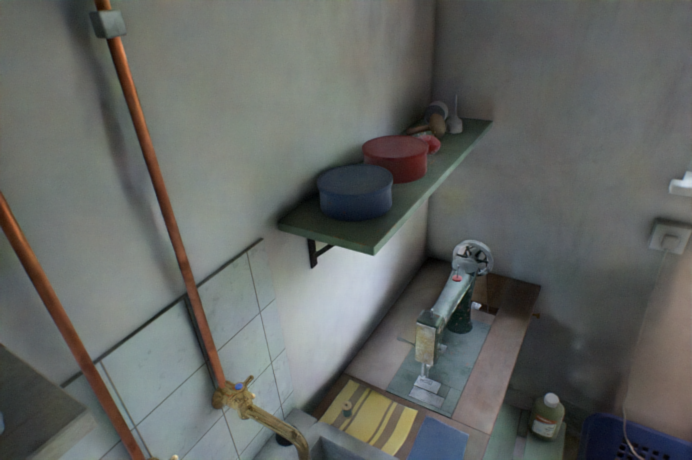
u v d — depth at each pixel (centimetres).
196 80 62.4
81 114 49.8
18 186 45.9
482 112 138.2
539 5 116.0
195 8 59.4
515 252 156.5
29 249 45.7
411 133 123.2
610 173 127.2
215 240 73.3
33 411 33.6
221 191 71.9
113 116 53.1
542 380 178.7
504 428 142.4
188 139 63.7
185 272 65.5
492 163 144.8
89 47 48.8
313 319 109.1
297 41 79.4
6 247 46.2
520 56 124.6
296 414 106.6
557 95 124.5
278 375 99.1
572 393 173.9
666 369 147.8
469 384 121.5
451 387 120.8
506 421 144.5
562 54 118.9
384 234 79.5
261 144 77.6
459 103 140.7
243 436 92.4
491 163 145.0
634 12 106.3
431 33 131.7
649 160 120.3
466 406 115.5
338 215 84.5
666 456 164.9
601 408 170.0
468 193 154.9
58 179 49.3
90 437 59.7
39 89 45.5
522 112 131.9
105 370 59.4
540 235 148.3
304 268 99.9
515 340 134.4
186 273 65.6
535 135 133.2
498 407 114.5
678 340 140.7
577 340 160.7
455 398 117.5
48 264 50.5
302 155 89.1
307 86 85.1
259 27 70.5
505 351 130.9
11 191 45.4
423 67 132.4
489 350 131.7
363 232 80.6
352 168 92.1
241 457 93.6
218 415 83.4
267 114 77.1
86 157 51.4
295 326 102.3
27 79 44.3
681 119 111.9
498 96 133.3
